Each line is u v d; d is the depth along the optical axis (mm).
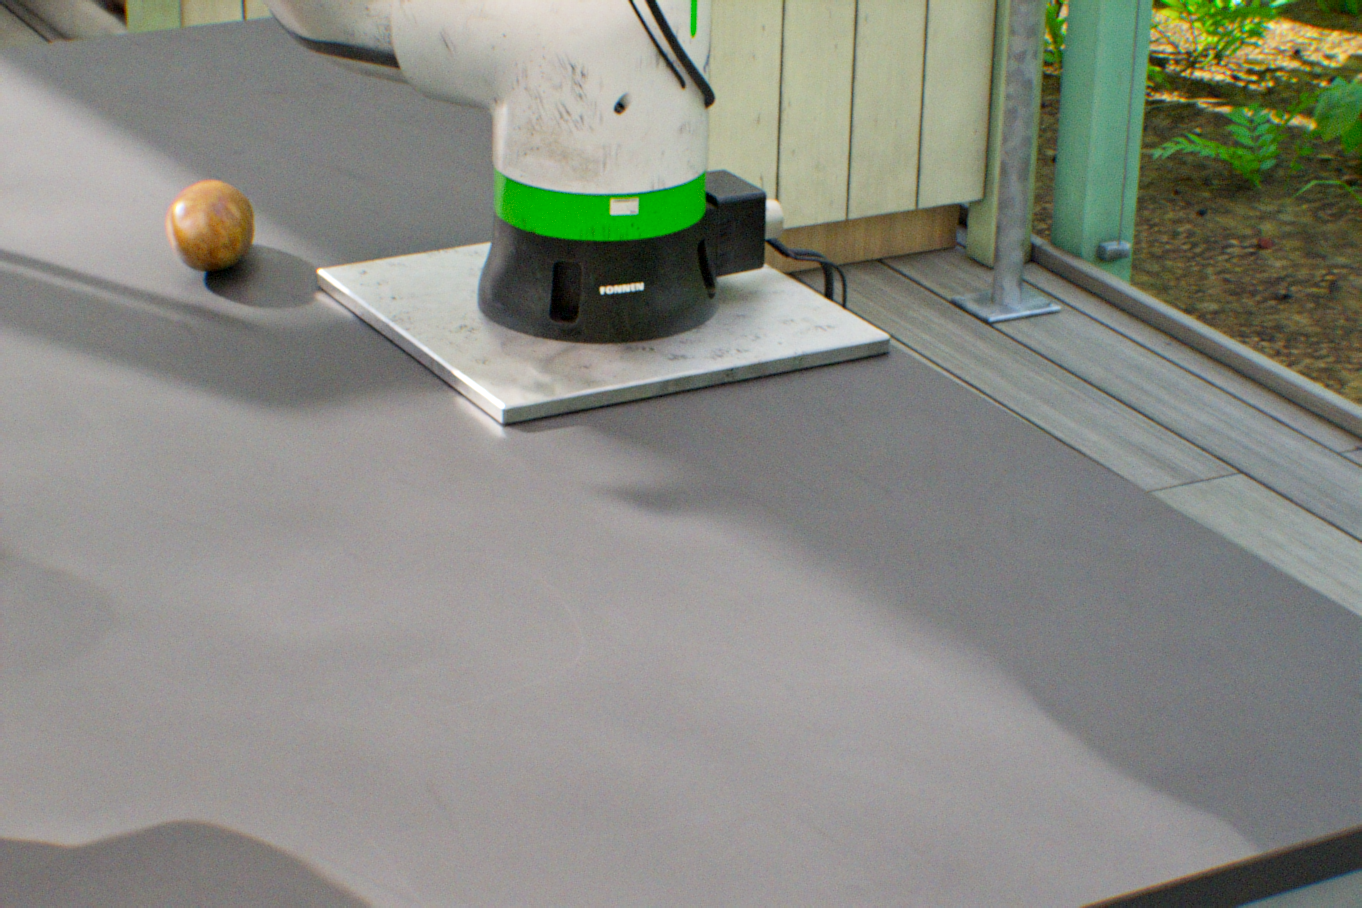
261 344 2009
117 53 2623
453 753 1511
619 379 1933
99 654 1599
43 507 1766
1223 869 1430
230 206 2115
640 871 1413
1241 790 1496
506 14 1944
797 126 4356
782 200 4388
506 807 1464
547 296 1989
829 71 4349
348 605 1659
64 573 1687
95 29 5425
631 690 1577
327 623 1639
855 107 4390
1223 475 3891
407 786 1480
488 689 1574
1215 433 4014
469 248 2151
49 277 2115
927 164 4482
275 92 2529
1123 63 4445
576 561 1717
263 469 1823
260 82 2554
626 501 1793
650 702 1565
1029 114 4305
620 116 1943
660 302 1995
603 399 1921
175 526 1747
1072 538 1761
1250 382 4182
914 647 1629
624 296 1985
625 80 1935
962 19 4422
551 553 1726
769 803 1473
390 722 1539
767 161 4353
